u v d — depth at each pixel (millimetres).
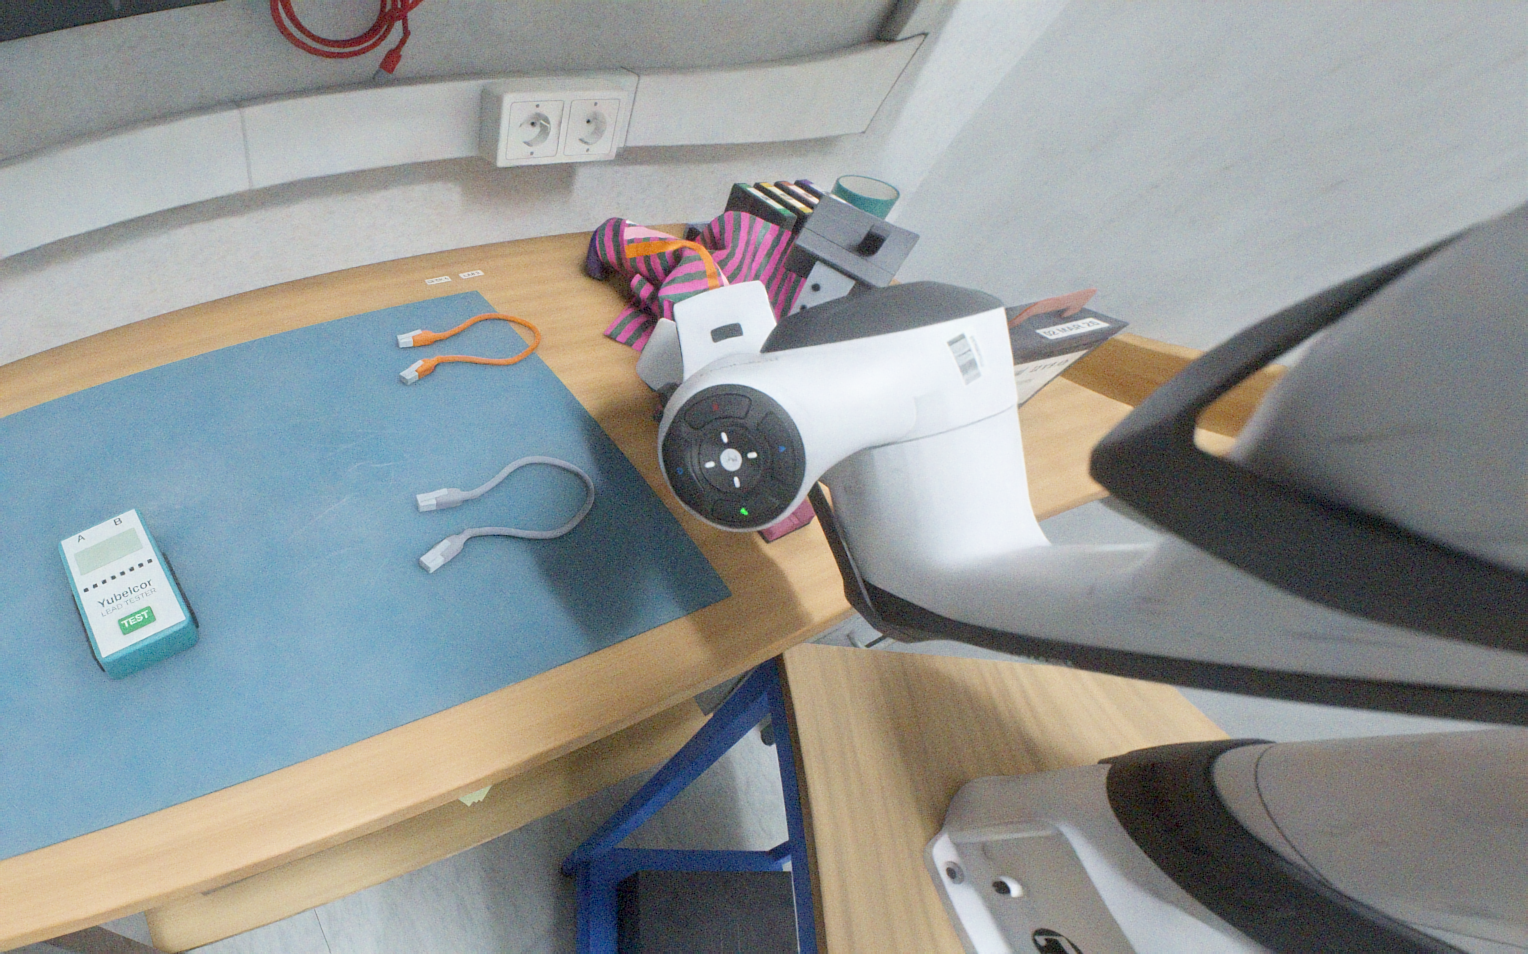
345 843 1053
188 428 589
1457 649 126
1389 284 122
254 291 711
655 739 1122
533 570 495
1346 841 276
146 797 413
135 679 458
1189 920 308
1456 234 124
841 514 308
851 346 259
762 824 1208
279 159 569
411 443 568
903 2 640
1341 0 650
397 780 417
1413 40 634
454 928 1148
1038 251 789
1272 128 671
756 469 277
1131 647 168
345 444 570
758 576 489
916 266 922
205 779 419
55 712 446
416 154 606
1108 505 801
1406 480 113
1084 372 772
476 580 492
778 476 271
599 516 521
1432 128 633
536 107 556
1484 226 110
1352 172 652
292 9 462
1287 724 758
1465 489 110
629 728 1135
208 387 619
